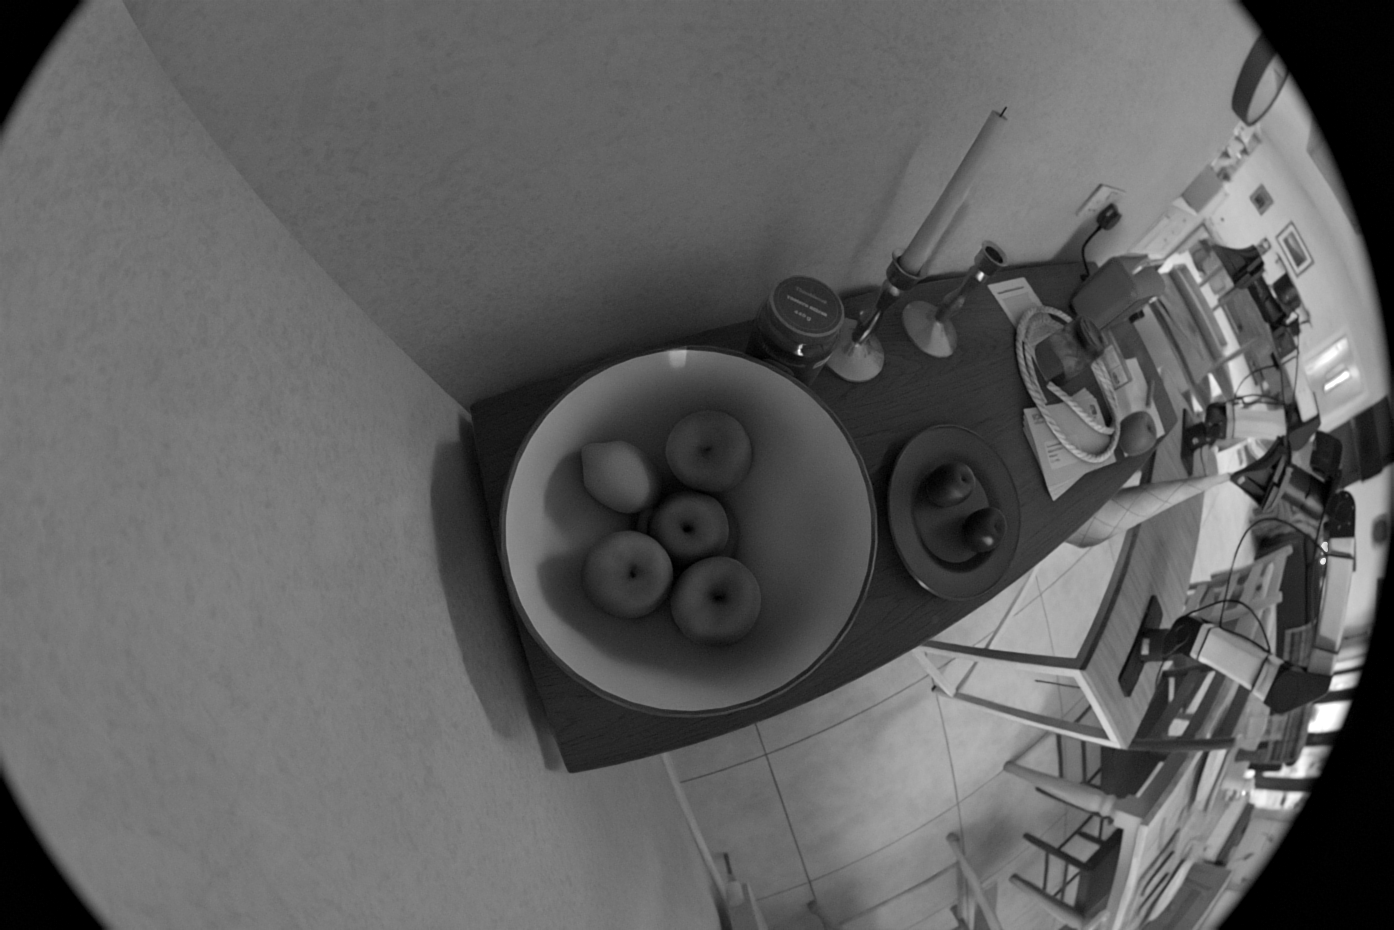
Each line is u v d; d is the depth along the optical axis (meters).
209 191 0.104
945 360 0.461
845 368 0.448
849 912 0.771
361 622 0.191
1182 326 0.585
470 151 0.202
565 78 0.177
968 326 0.478
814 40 0.175
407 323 0.321
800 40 0.175
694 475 0.330
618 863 0.357
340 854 0.087
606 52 0.168
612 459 0.335
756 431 0.384
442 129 0.179
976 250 0.473
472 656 0.306
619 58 0.173
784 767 1.002
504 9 0.123
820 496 0.351
